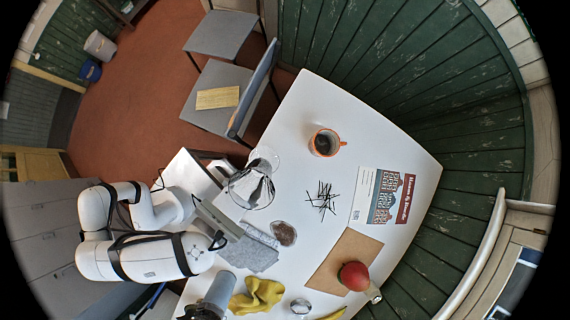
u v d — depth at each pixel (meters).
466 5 0.148
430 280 0.362
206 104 0.861
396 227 0.563
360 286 0.442
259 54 1.342
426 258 0.449
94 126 1.316
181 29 1.355
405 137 0.576
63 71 0.791
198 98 0.865
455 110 0.590
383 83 0.850
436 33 0.350
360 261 0.554
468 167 0.436
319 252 0.560
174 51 1.345
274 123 0.575
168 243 0.204
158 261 0.180
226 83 0.874
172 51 1.345
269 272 0.556
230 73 0.877
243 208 0.363
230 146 1.313
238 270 0.556
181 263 0.194
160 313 0.777
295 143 0.573
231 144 1.314
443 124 0.688
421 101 0.753
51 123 1.304
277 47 0.553
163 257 0.187
